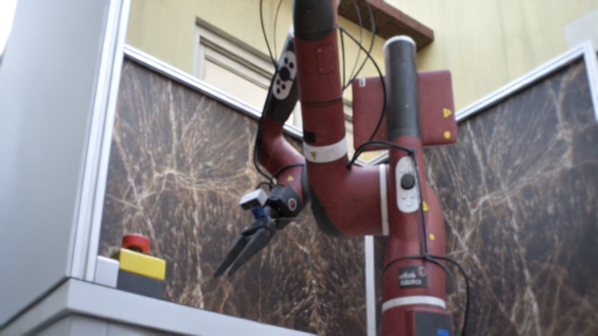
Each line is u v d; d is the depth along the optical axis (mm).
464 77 3599
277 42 3151
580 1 3002
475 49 3569
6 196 1135
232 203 2419
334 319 2634
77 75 790
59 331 654
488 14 3537
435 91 1341
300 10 1217
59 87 886
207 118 2444
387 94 1332
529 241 2175
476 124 2512
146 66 2299
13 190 1070
